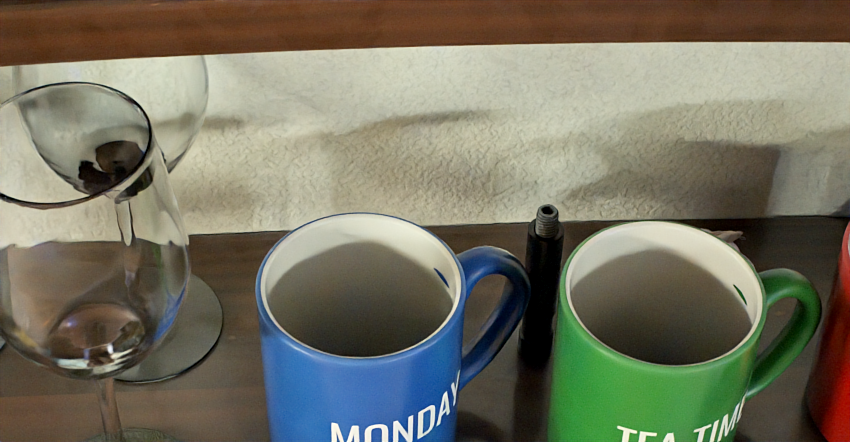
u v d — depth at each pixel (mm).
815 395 764
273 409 729
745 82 792
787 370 796
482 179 836
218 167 823
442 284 723
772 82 792
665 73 786
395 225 721
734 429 727
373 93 791
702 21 502
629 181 840
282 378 701
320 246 729
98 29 497
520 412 782
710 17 501
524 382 793
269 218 851
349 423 701
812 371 767
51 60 505
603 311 752
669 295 747
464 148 820
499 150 821
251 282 833
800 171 837
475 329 813
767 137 819
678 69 785
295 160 821
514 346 806
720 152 826
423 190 840
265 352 706
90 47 502
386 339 777
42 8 491
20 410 786
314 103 794
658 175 837
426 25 501
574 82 789
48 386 795
